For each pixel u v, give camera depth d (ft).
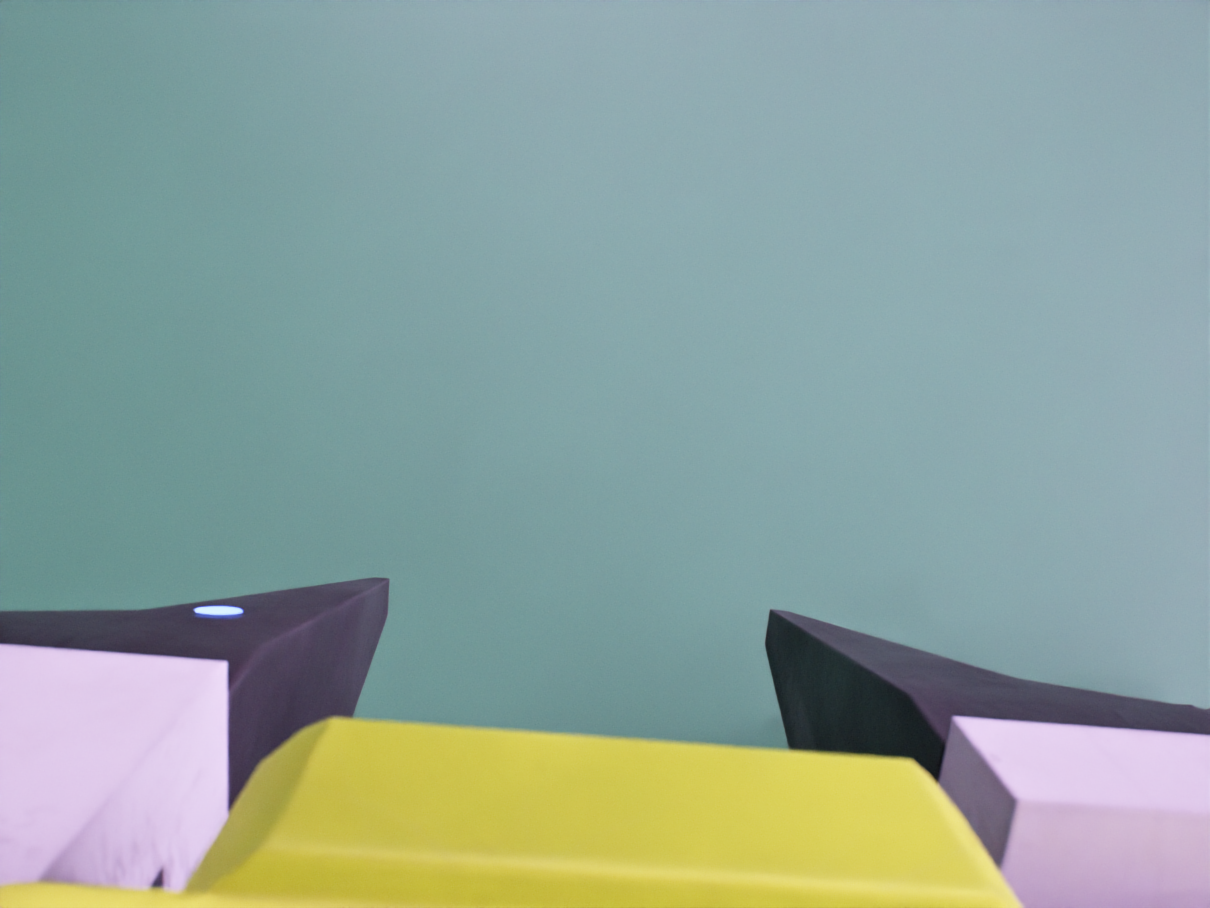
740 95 0.943
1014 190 0.934
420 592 0.770
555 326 0.851
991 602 0.804
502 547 0.786
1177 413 0.873
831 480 0.826
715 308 0.869
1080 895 0.204
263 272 0.845
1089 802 0.199
